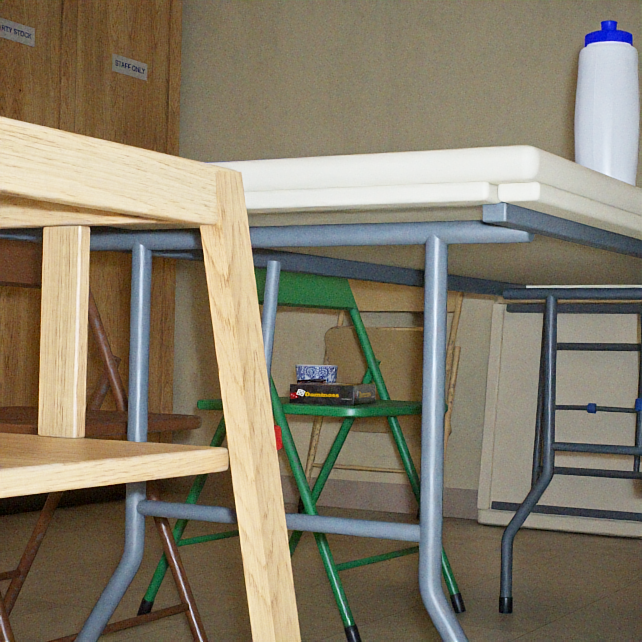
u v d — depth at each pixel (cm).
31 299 439.6
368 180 128.2
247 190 135.3
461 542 398.1
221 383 114.5
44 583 315.2
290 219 162.6
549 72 446.4
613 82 167.1
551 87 445.9
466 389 457.3
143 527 164.2
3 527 408.3
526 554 377.3
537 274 265.3
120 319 479.8
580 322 433.6
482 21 458.6
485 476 438.0
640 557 376.4
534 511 426.5
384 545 388.5
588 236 148.0
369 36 479.6
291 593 117.1
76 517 435.4
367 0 480.4
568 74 443.2
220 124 509.4
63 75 451.1
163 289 501.1
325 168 130.2
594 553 382.0
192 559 355.3
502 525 434.8
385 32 476.5
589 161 168.0
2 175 90.9
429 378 144.8
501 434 439.7
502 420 440.4
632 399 421.0
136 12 486.4
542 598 310.2
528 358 439.9
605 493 419.7
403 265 246.4
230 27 508.5
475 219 157.6
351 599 303.7
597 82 167.6
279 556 115.9
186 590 218.6
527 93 449.9
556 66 445.3
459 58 462.4
